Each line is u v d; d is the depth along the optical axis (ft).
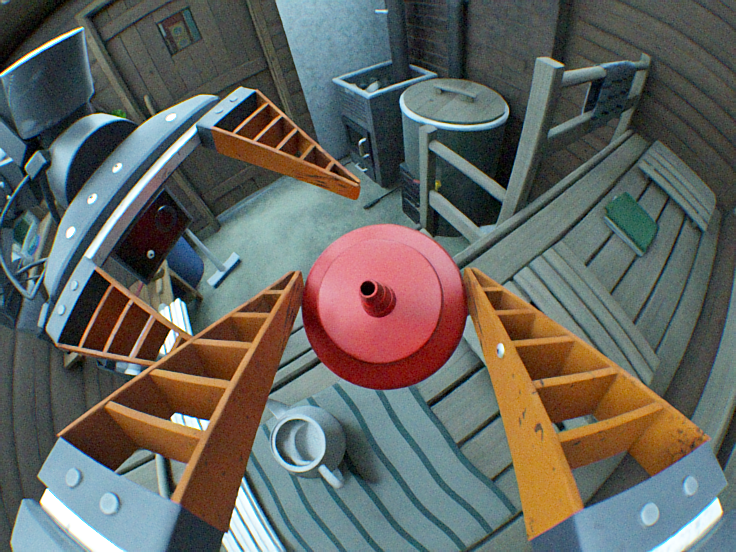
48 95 0.205
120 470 1.477
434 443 1.457
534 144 1.606
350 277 0.278
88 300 0.277
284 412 1.514
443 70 5.004
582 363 0.182
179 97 4.423
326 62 5.260
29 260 2.099
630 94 2.113
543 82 1.234
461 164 2.497
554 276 1.541
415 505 1.290
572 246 1.929
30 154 0.261
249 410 0.184
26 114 0.189
